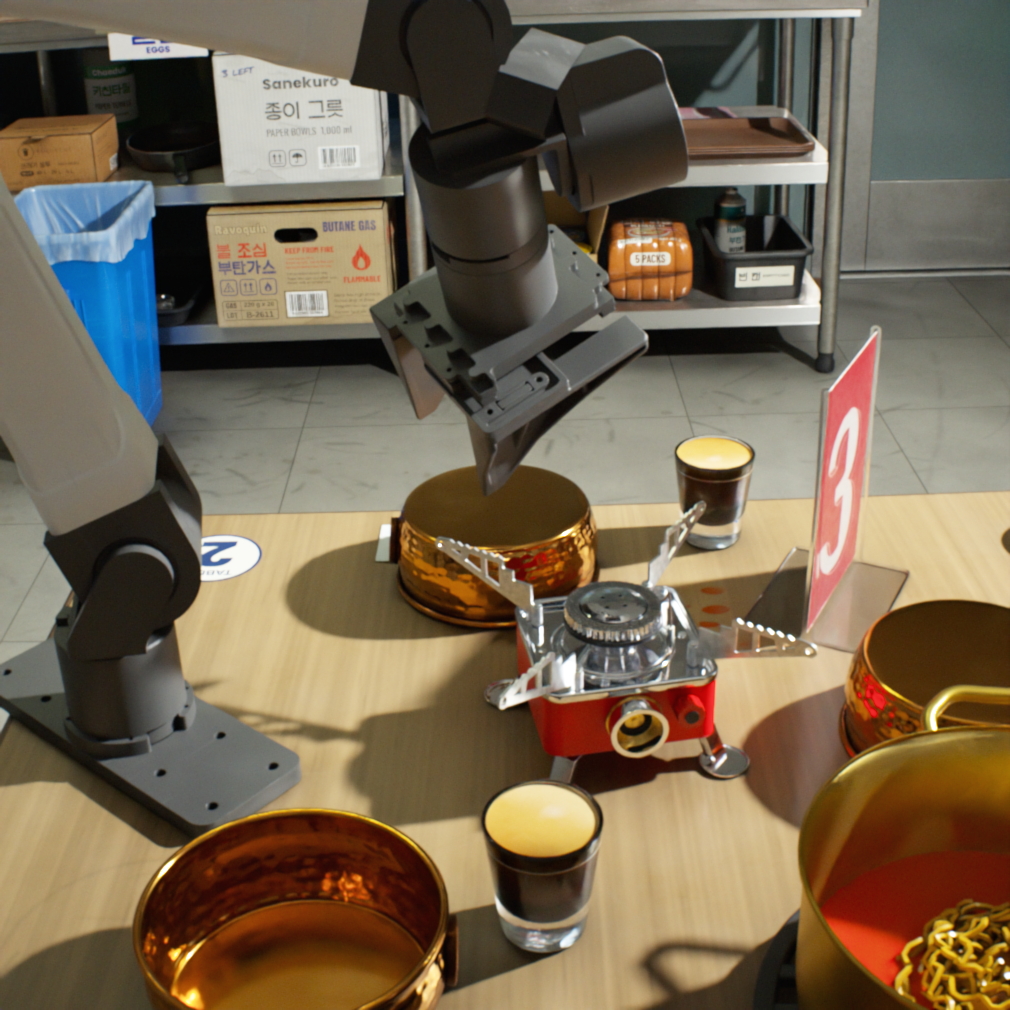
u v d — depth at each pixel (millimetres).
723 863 622
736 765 684
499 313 677
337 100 2827
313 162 2880
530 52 611
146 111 3662
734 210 3129
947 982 494
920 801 558
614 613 679
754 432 2801
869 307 3427
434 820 661
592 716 662
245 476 2727
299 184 2931
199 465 2781
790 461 2674
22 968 578
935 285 3556
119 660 680
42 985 569
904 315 3366
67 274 2605
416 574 825
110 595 654
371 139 2858
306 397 3071
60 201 2921
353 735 725
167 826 663
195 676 781
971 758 551
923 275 3621
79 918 606
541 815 573
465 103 589
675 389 3017
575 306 694
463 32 578
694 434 2806
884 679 663
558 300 698
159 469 697
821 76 3406
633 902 603
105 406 639
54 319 620
